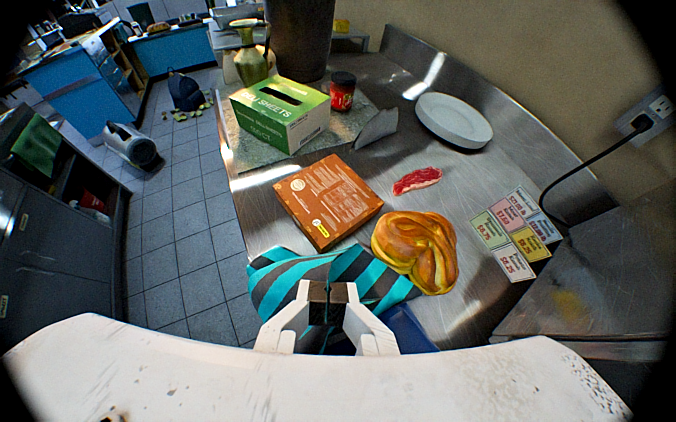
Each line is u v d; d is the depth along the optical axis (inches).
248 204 11.86
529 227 9.61
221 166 57.36
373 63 25.63
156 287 38.24
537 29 10.99
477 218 10.49
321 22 14.45
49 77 32.13
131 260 40.12
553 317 6.04
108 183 41.57
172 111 68.49
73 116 44.63
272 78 14.65
